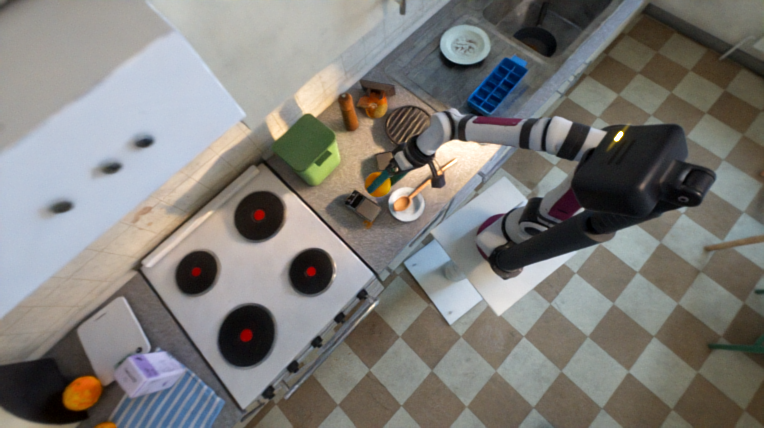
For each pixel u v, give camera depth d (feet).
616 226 1.293
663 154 0.970
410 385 5.543
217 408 2.939
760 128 6.569
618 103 6.963
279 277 3.275
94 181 0.868
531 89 3.764
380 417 5.424
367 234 3.360
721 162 6.402
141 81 0.782
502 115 3.682
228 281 3.297
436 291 5.955
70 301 3.048
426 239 6.316
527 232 2.423
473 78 3.881
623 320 5.636
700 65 7.119
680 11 7.187
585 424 5.201
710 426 5.083
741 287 5.674
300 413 5.522
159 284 3.336
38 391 2.831
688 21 7.210
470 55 3.955
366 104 3.748
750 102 6.763
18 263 0.868
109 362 3.077
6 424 2.569
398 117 3.775
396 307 5.958
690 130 6.657
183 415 2.939
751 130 6.569
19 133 0.690
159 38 0.751
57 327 3.153
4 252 0.820
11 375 2.769
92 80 0.723
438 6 4.208
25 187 0.754
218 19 1.225
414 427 5.346
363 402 5.510
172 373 2.873
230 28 1.284
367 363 5.696
